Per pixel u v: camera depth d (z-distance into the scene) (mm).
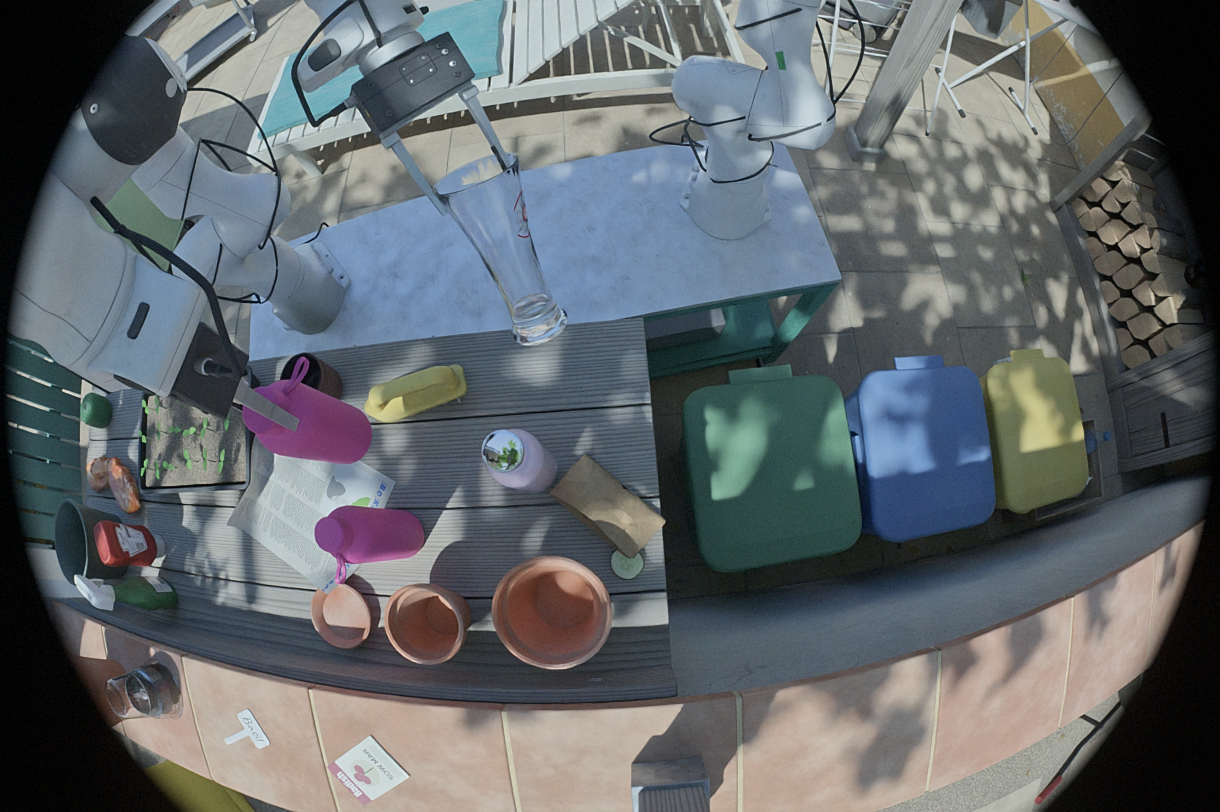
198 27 2503
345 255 1065
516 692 602
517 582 632
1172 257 1192
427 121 1972
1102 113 1539
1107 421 1563
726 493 1062
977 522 1026
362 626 703
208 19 2515
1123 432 1485
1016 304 1698
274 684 556
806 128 687
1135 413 1401
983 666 530
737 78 680
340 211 1886
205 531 748
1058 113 1898
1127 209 1316
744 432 1090
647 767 513
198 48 2280
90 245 175
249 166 1993
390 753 536
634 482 752
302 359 425
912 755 507
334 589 714
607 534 695
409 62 397
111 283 193
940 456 1058
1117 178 1331
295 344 1020
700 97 709
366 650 700
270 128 1613
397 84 400
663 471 1607
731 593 1515
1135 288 1367
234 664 607
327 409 475
